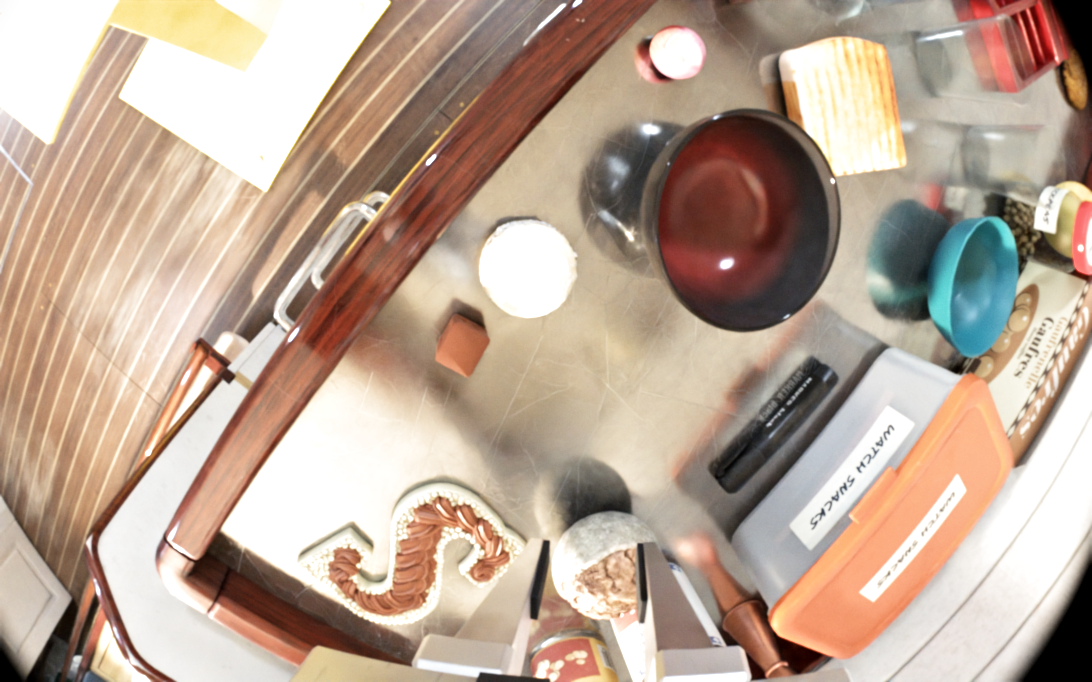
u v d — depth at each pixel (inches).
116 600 14.75
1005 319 14.01
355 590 14.93
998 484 13.11
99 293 43.99
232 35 33.63
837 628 13.44
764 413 15.61
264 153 42.98
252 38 37.31
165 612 16.33
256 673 17.29
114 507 18.26
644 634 5.05
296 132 42.95
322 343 11.58
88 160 40.17
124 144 40.61
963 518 13.25
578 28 10.45
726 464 15.60
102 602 14.23
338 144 44.36
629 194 13.21
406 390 13.81
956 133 14.03
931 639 13.48
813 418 16.02
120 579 15.72
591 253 13.49
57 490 48.76
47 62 13.82
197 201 43.57
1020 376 13.91
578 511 15.59
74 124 38.75
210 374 45.43
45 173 39.34
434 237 11.40
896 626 15.17
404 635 16.25
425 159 10.96
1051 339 13.22
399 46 42.69
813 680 2.87
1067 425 13.04
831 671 2.91
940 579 14.86
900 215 14.51
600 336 14.13
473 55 43.82
